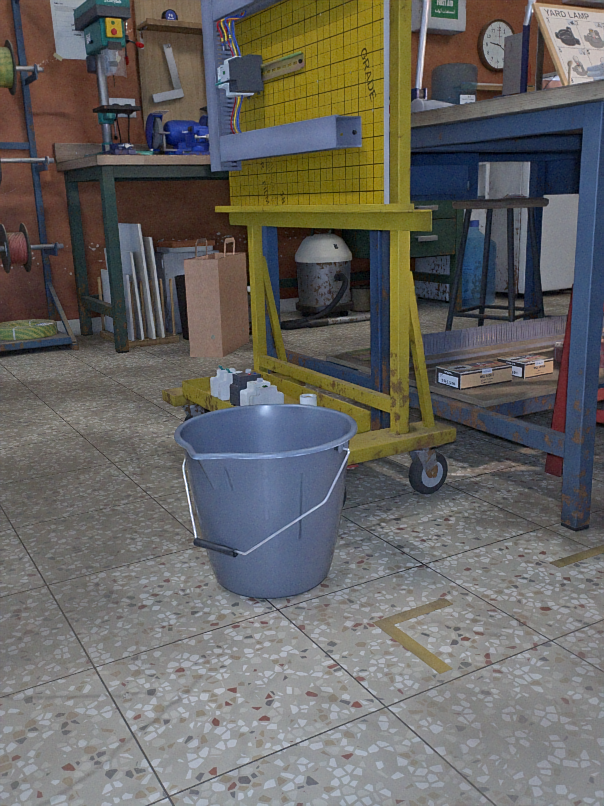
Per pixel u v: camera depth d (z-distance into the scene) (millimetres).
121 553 1527
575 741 975
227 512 1268
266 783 919
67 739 1006
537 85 2110
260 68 1863
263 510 1251
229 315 3473
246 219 2146
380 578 1395
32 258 3912
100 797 907
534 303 3123
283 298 4651
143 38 3938
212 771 941
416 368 1696
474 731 996
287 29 1752
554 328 2518
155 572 1445
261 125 1918
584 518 1565
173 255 3953
